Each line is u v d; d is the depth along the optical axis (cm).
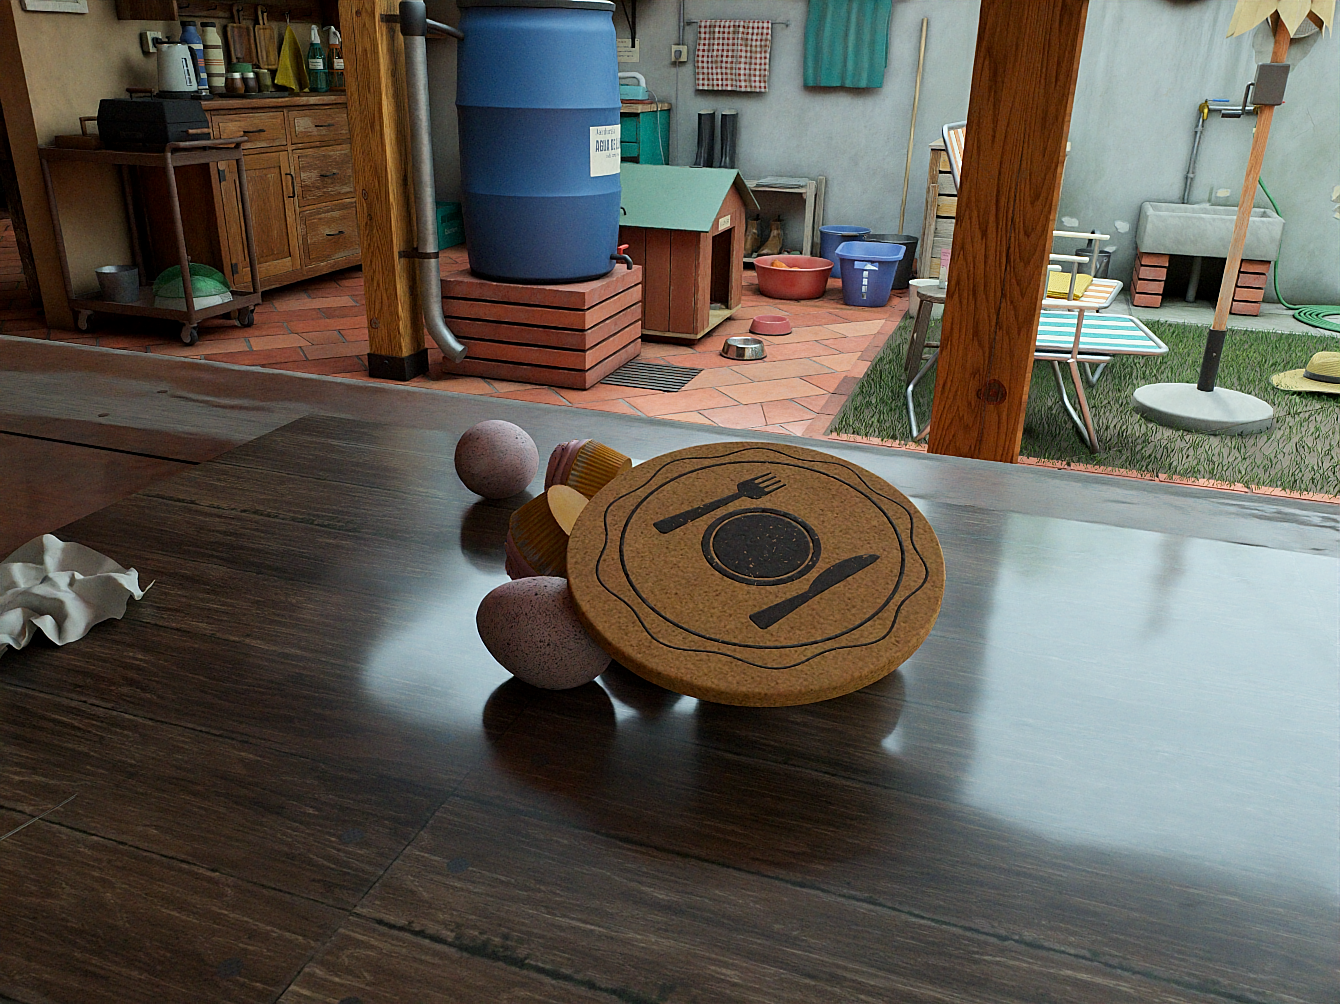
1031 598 68.2
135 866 44.4
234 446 91.9
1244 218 341.7
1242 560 74.0
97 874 44.0
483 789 49.5
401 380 388.5
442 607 65.6
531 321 378.5
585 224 371.6
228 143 416.7
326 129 511.9
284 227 495.5
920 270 533.7
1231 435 349.0
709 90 604.1
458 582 68.7
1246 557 74.5
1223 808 49.2
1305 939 41.9
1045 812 48.7
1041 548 75.2
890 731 54.4
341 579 68.8
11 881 43.5
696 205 426.2
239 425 97.0
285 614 64.4
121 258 463.8
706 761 51.8
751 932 41.7
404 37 346.1
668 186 438.0
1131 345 322.6
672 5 594.2
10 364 114.0
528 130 353.9
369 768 50.8
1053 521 79.7
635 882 44.1
